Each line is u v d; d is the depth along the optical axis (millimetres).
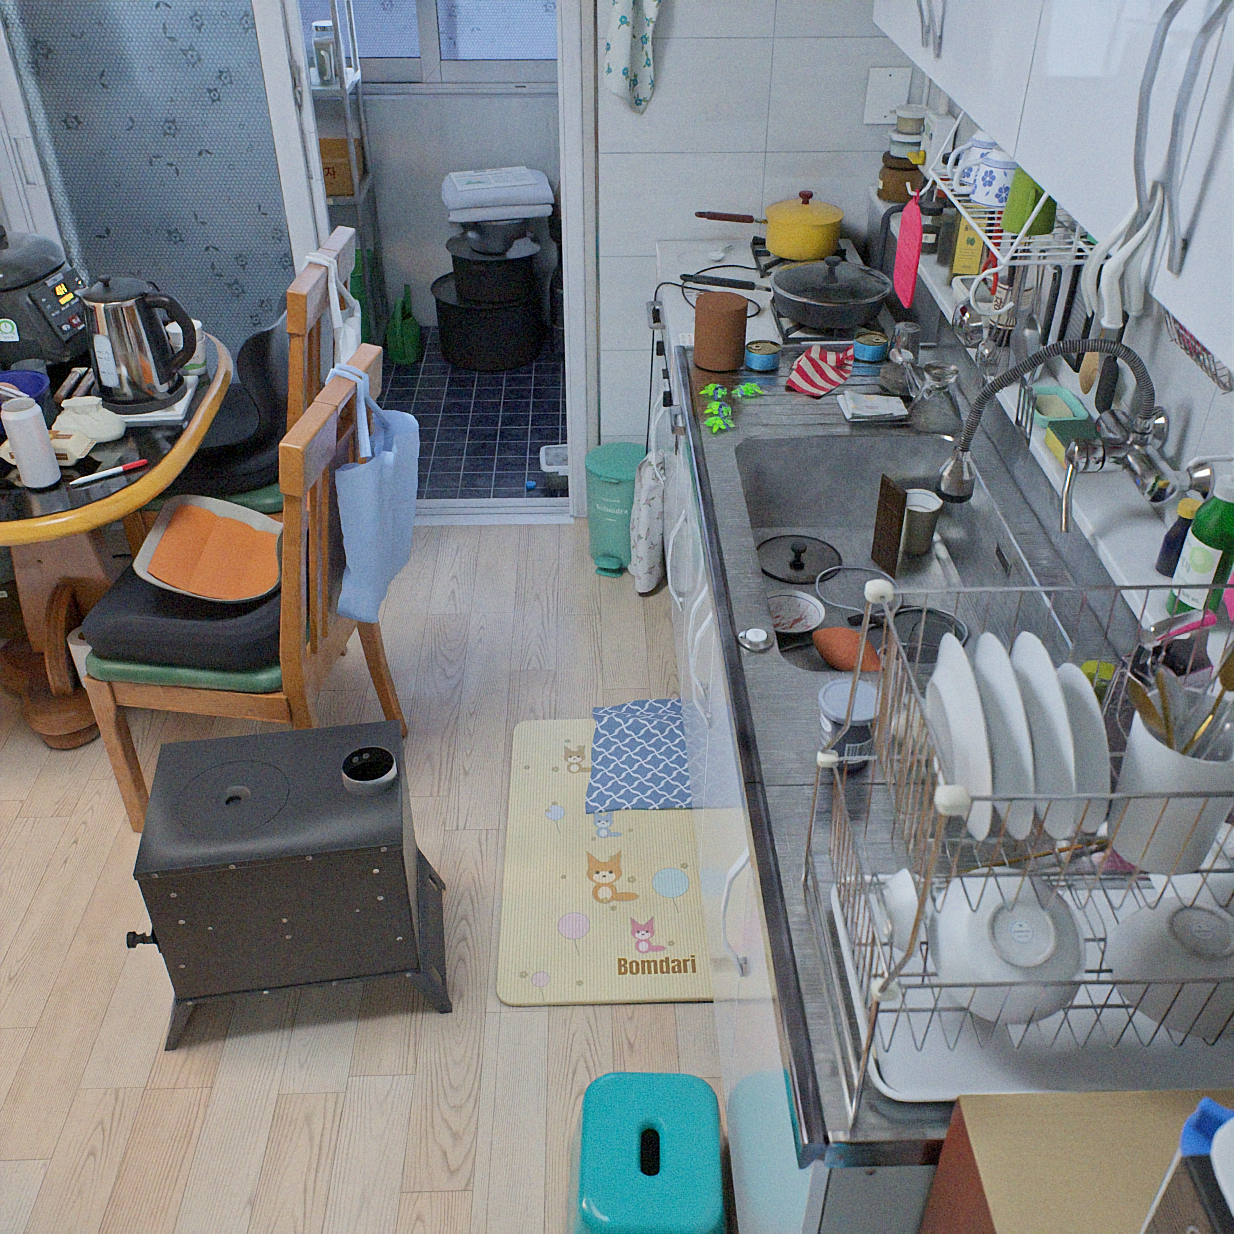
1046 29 1348
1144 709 897
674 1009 2174
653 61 2797
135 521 2792
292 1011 2171
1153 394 1598
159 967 2248
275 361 2746
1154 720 897
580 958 2248
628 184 2957
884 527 2096
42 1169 1934
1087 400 1963
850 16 2754
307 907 1962
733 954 1545
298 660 2193
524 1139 1974
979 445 2113
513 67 4217
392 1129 1988
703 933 2292
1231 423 1528
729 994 1754
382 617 3138
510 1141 1971
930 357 2411
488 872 2435
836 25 2764
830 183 2969
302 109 2908
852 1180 1112
